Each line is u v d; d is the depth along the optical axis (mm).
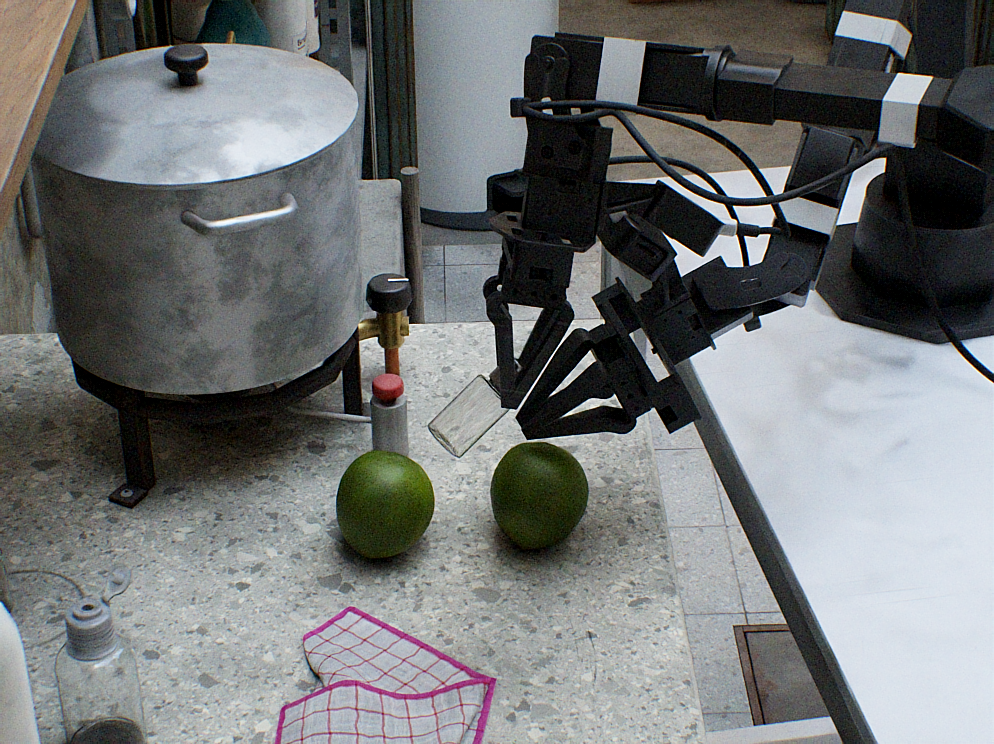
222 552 1426
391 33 3293
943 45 1583
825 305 1706
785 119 1163
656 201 1224
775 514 1450
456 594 1383
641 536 1438
